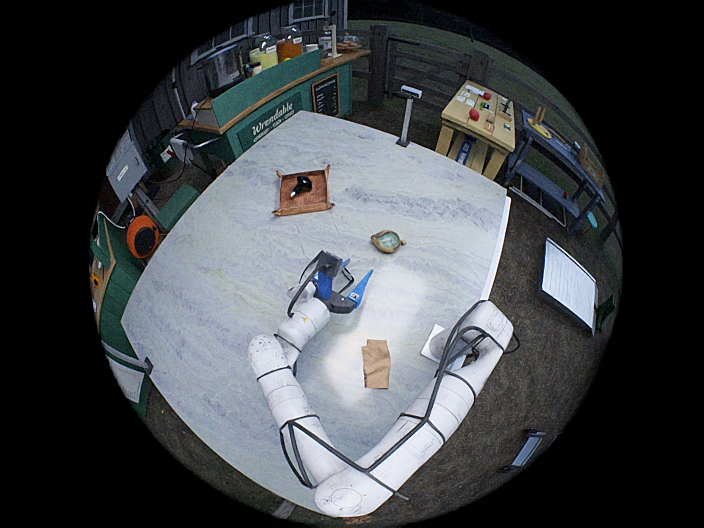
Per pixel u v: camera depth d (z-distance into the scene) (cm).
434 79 200.3
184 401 58.7
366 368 67.8
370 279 81.3
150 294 76.2
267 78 106.6
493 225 92.2
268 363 38.1
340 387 65.9
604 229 177.6
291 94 135.9
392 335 73.2
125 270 80.6
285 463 53.0
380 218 92.2
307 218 92.0
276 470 51.1
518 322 146.5
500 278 162.1
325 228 90.0
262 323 74.1
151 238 103.5
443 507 78.5
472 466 99.7
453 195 98.6
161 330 70.0
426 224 91.3
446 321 74.9
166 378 61.5
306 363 69.0
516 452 97.2
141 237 95.1
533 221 188.0
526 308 151.0
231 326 73.1
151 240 104.0
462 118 122.8
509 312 150.2
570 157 128.6
